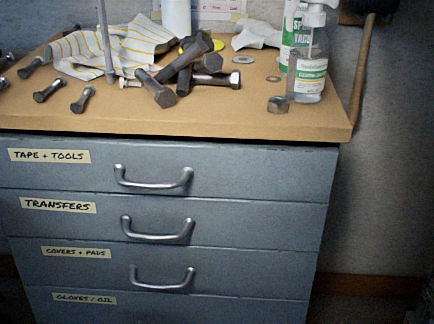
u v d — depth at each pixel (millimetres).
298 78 623
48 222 724
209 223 704
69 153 643
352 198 1230
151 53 757
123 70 749
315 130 586
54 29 1006
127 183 616
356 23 943
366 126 1099
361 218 1269
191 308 829
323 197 661
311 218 686
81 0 966
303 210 677
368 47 921
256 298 803
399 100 1054
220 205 682
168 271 774
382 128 1100
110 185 672
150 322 861
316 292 1434
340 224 1286
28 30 1011
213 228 710
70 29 917
